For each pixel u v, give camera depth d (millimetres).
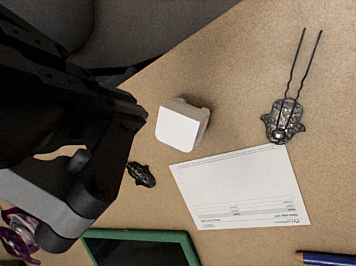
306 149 251
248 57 240
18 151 63
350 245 272
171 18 1002
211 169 307
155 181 356
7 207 601
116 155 90
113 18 1110
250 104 257
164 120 245
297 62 224
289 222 290
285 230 299
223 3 902
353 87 214
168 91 291
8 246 526
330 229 274
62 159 79
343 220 264
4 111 66
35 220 537
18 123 67
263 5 218
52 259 610
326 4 200
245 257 342
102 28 1154
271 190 284
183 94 284
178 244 371
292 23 214
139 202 389
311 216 277
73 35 1062
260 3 218
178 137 246
